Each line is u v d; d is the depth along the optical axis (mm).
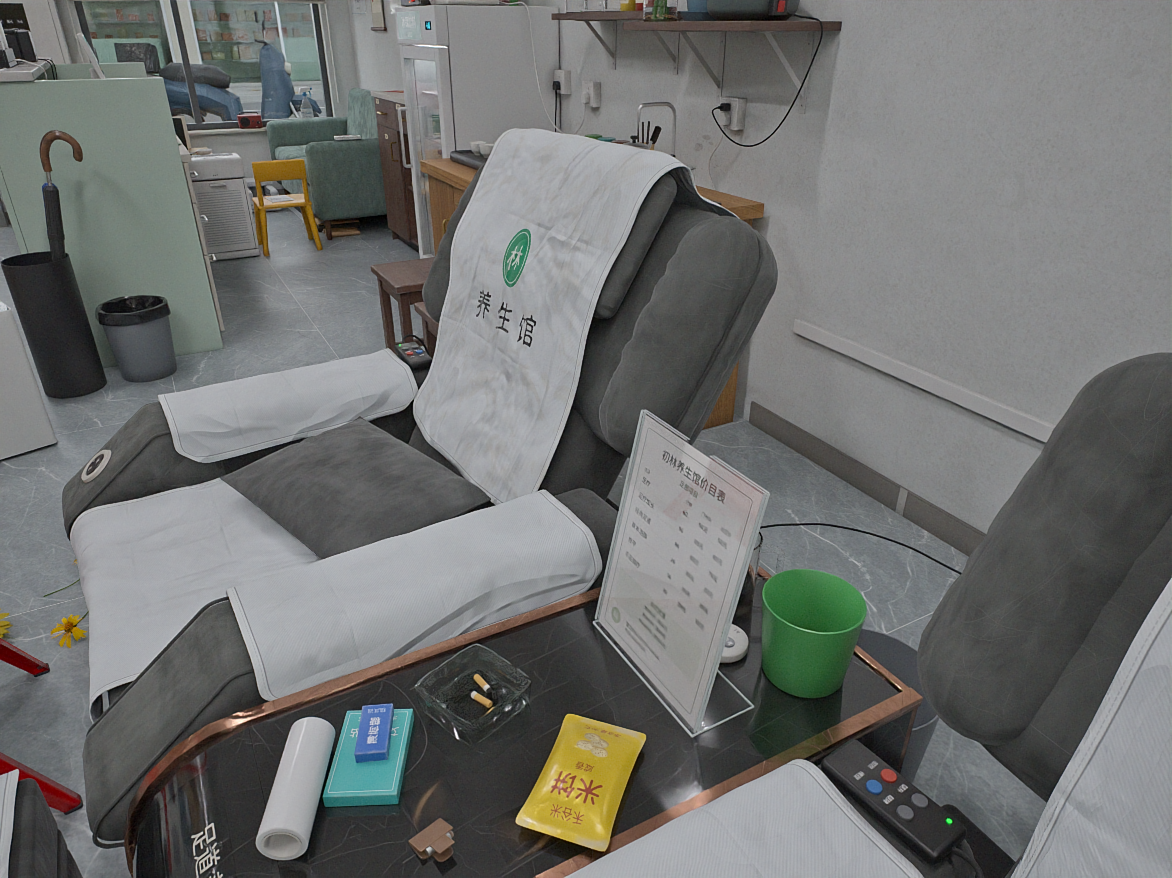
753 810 745
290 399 1579
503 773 850
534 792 807
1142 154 1455
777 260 2372
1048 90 1576
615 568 1020
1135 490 645
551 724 909
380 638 997
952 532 2014
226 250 4468
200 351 3228
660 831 737
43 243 2825
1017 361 1763
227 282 4113
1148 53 1411
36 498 2232
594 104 3033
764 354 2521
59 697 1570
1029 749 682
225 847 780
